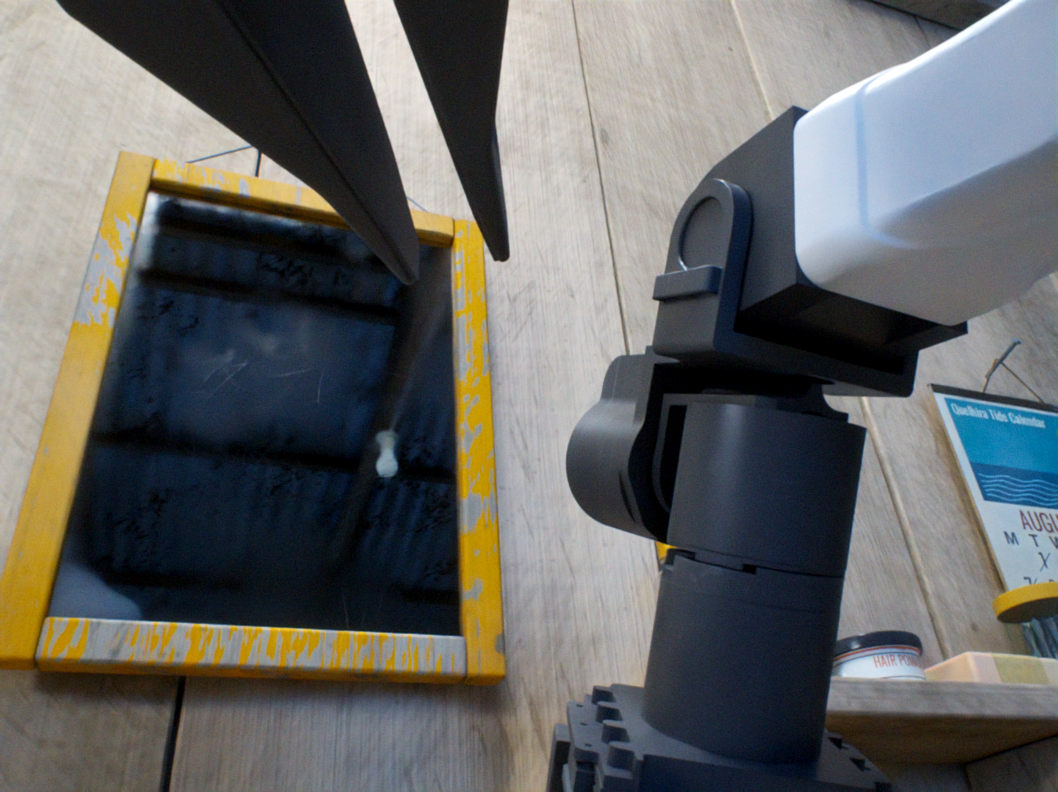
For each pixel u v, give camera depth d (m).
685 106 1.040
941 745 0.604
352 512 0.582
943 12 1.404
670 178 0.952
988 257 0.225
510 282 0.786
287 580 0.543
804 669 0.266
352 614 0.545
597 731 0.284
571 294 0.803
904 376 0.294
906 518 0.793
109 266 0.612
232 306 0.639
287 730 0.523
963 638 0.738
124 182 0.656
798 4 1.292
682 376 0.328
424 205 0.802
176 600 0.515
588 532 0.670
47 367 0.595
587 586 0.644
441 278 0.722
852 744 0.581
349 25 0.172
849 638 0.596
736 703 0.263
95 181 0.691
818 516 0.267
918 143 0.223
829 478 0.268
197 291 0.635
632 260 0.857
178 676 0.520
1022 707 0.559
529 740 0.568
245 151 0.763
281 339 0.637
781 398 0.284
